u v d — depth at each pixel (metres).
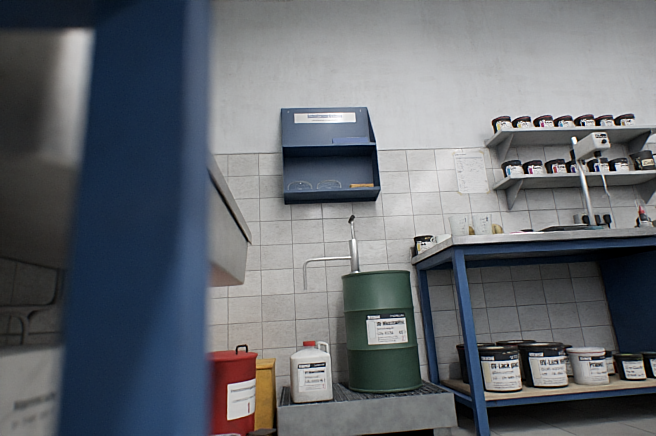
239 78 2.820
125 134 0.165
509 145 2.680
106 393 0.140
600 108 2.991
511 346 2.018
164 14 0.181
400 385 1.928
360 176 2.698
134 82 0.171
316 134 2.750
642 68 3.114
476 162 2.795
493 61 3.022
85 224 0.155
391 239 2.613
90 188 0.158
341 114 2.803
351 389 2.036
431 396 1.816
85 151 0.162
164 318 0.148
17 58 0.329
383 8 3.066
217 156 2.661
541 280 2.621
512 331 2.523
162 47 0.176
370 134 2.741
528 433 1.831
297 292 2.479
